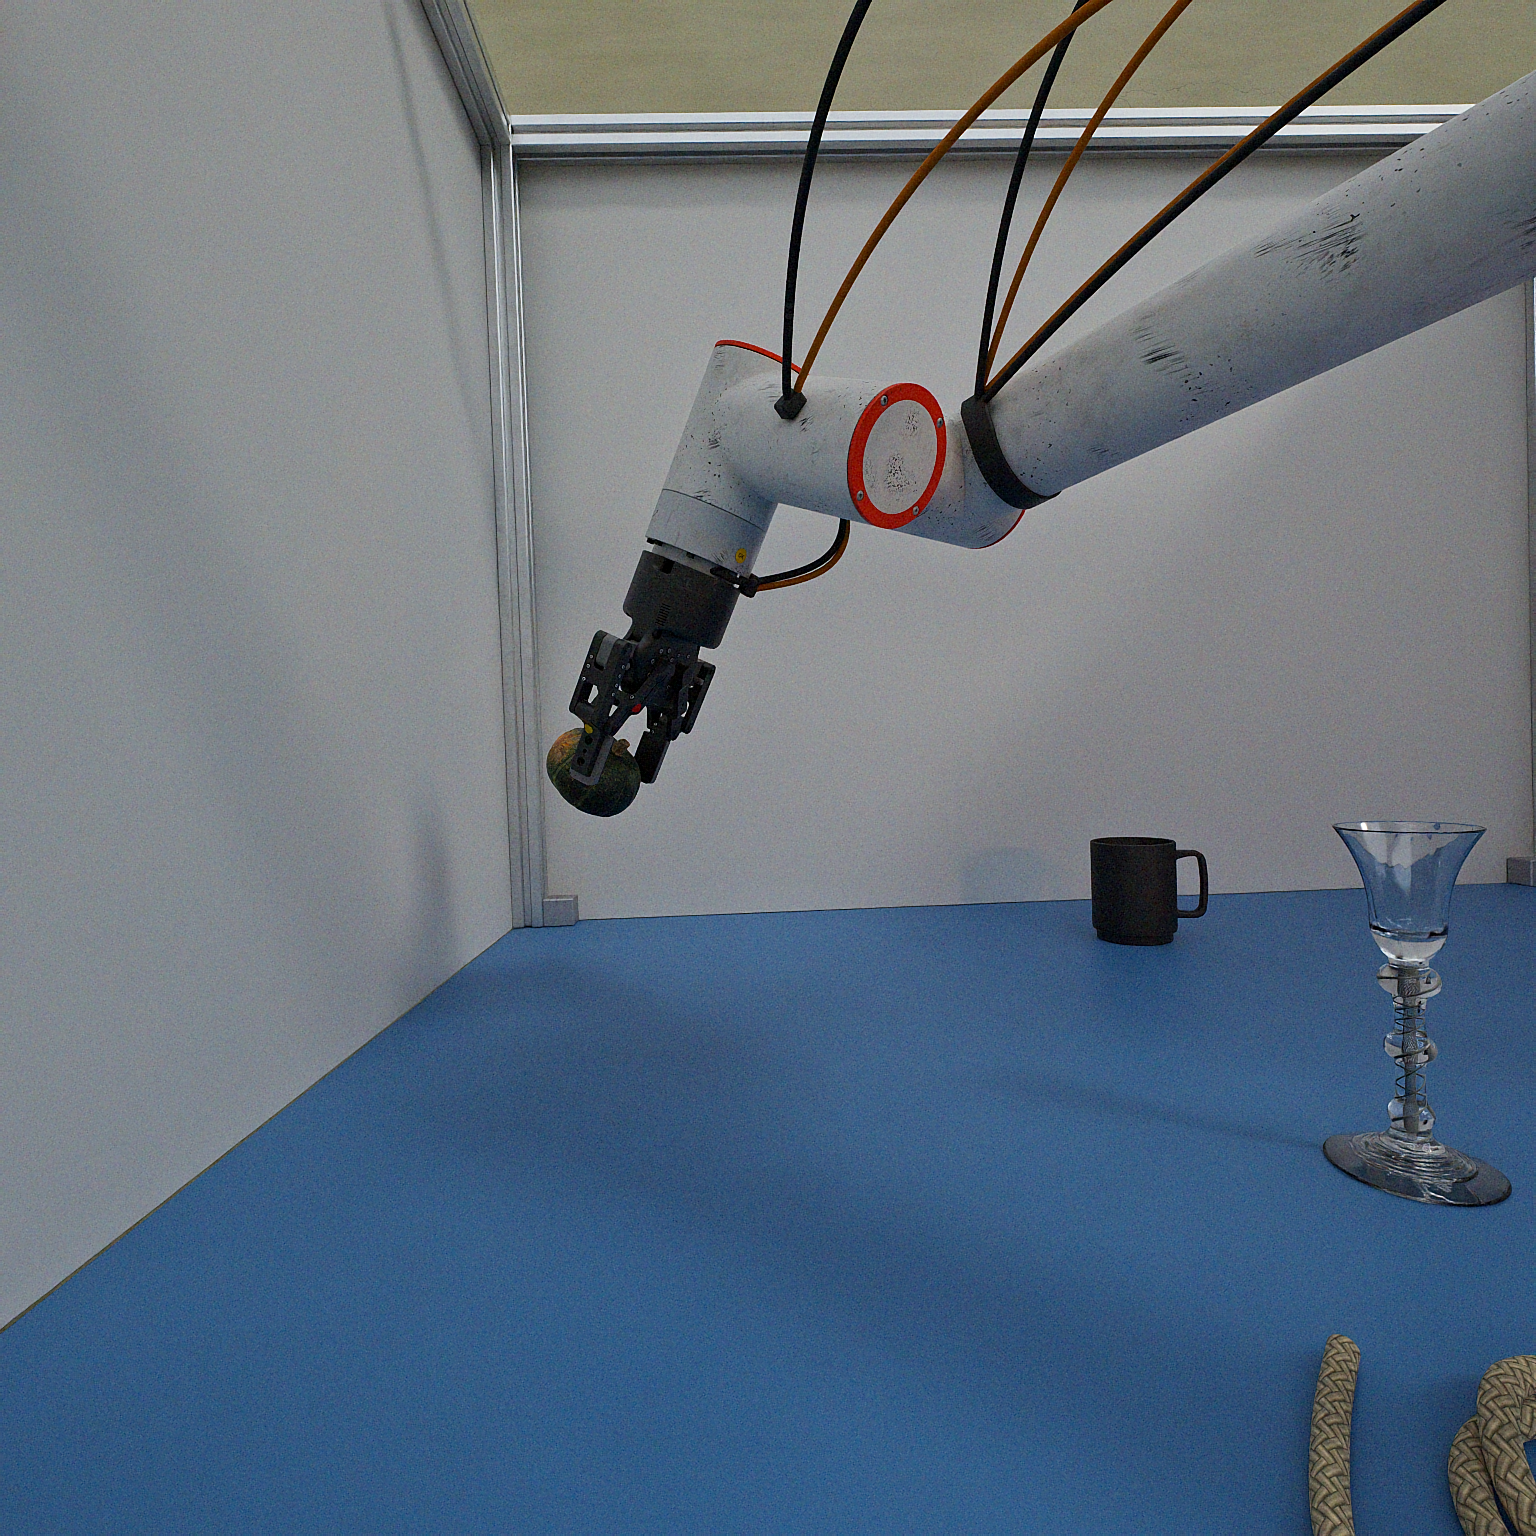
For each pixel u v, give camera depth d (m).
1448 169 0.343
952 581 1.136
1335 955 0.815
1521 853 1.169
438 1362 0.302
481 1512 0.241
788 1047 0.612
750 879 1.135
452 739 0.881
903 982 0.773
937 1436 0.262
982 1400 0.275
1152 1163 0.426
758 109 1.232
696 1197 0.408
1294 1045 0.582
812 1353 0.300
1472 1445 0.240
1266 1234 0.362
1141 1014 0.659
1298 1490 0.239
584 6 1.222
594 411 1.116
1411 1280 0.328
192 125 0.476
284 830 0.546
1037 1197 0.398
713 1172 0.432
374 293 0.721
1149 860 0.871
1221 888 1.156
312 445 0.602
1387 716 1.159
